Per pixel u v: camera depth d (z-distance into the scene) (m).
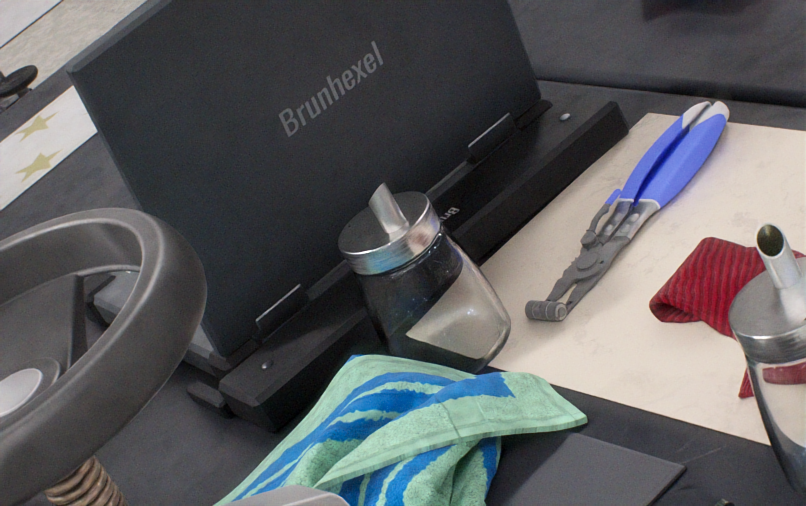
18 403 0.795
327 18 1.359
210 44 1.307
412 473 1.166
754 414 1.142
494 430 1.191
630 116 1.504
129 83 1.279
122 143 1.292
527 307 1.327
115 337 0.741
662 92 1.528
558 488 1.170
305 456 1.211
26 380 0.808
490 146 1.494
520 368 1.294
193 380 1.486
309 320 1.410
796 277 1.024
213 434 1.408
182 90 1.307
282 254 1.408
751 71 1.473
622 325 1.280
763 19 1.531
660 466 1.142
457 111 1.463
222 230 1.368
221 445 1.391
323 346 1.376
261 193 1.378
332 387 1.285
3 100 5.298
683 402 1.183
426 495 1.156
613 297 1.311
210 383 1.470
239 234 1.378
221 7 1.302
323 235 1.426
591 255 1.350
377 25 1.388
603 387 1.234
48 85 2.179
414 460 1.175
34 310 0.855
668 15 1.612
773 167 1.349
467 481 1.189
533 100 1.506
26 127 2.100
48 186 1.936
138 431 1.462
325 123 1.391
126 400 0.735
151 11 1.272
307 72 1.365
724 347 1.209
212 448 1.394
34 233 0.855
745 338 1.010
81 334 0.839
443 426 1.192
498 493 1.193
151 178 1.316
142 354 0.742
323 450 1.211
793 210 1.295
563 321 1.316
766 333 1.001
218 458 1.379
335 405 1.267
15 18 6.149
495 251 1.433
